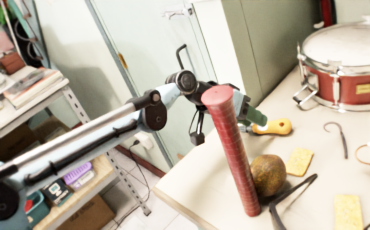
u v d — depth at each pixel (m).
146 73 1.045
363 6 0.789
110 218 1.652
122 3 0.862
